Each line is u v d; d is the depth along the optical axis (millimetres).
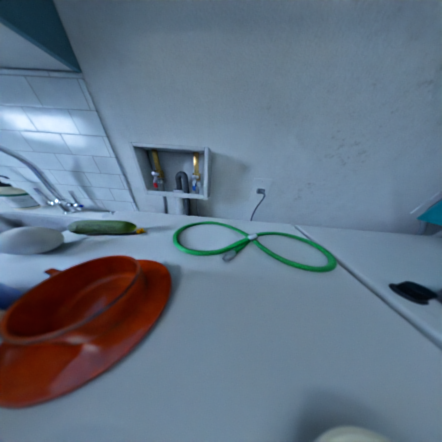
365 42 234
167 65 272
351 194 425
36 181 484
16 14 197
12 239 176
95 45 262
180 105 312
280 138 340
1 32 208
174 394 88
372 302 167
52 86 304
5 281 159
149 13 232
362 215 474
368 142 330
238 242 260
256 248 271
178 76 281
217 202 488
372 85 267
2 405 75
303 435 77
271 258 242
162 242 268
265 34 237
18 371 88
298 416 83
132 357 104
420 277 220
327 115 303
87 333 96
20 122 359
